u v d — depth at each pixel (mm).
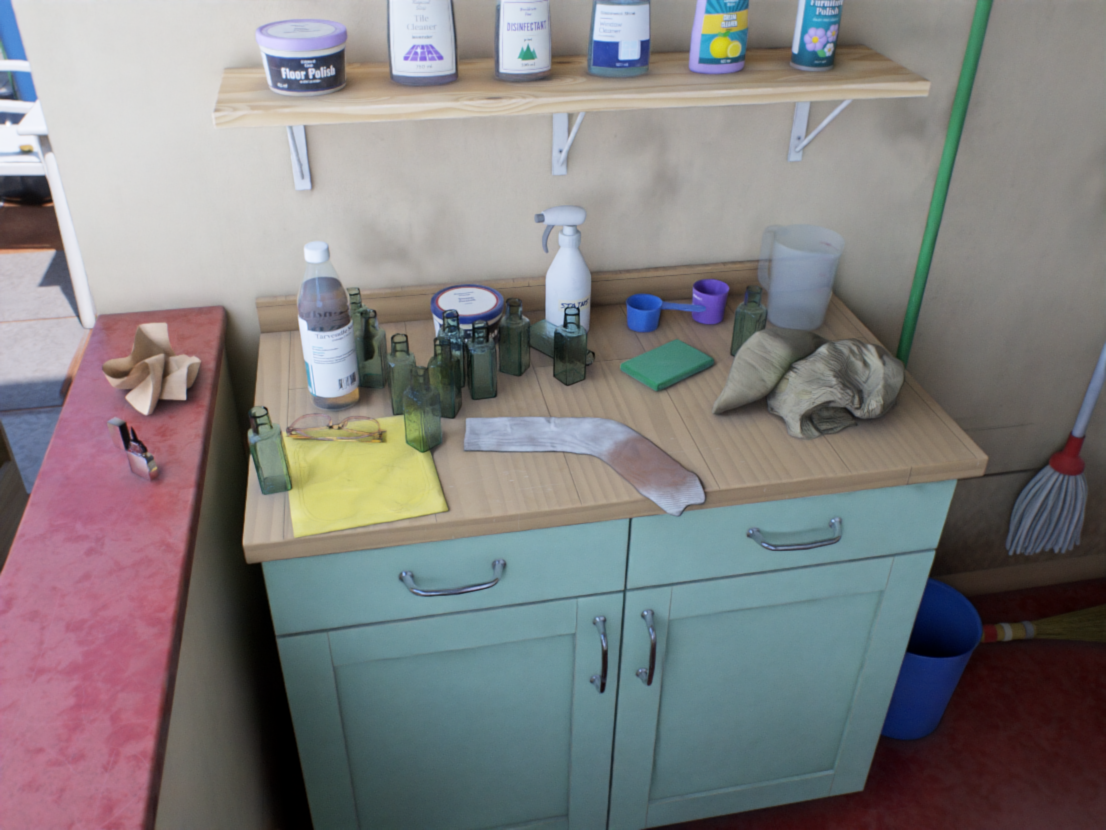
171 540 1159
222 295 1637
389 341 1650
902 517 1488
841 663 1666
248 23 1419
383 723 1524
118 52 1406
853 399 1428
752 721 1706
